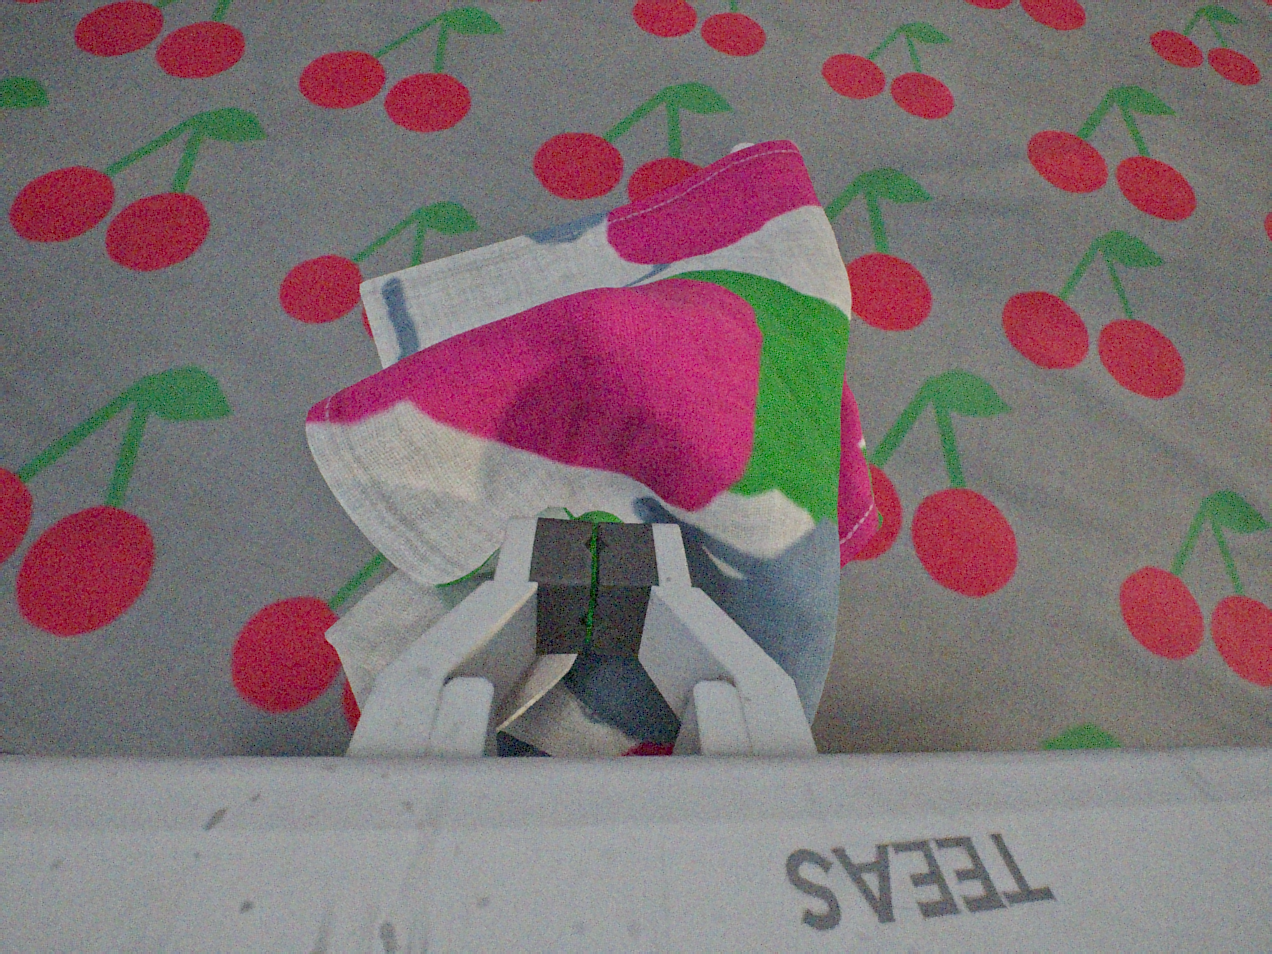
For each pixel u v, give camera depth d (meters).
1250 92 0.257
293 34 0.223
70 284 0.177
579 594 0.081
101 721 0.136
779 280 0.158
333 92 0.213
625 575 0.082
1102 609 0.165
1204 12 0.276
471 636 0.068
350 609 0.141
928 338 0.194
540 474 0.131
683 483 0.118
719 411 0.114
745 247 0.176
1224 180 0.234
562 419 0.121
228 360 0.172
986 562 0.167
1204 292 0.211
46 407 0.163
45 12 0.218
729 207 0.193
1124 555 0.171
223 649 0.144
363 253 0.189
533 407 0.117
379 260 0.188
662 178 0.210
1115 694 0.157
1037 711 0.154
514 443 0.123
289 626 0.147
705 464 0.114
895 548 0.167
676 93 0.226
